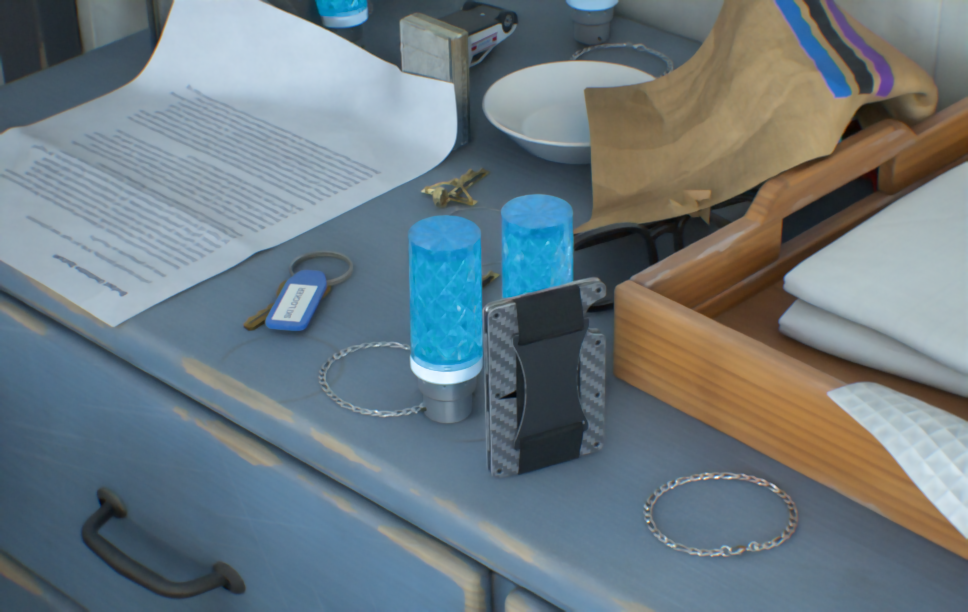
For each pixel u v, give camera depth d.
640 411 0.924
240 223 1.082
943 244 0.968
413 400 0.936
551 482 0.879
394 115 1.176
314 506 0.953
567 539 0.844
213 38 1.214
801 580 0.818
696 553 0.832
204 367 0.966
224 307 1.011
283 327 0.981
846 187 1.104
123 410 1.045
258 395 0.944
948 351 0.894
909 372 0.914
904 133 1.032
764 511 0.858
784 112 0.996
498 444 0.871
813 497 0.865
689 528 0.849
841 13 1.050
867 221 0.993
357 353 0.971
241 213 1.092
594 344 0.867
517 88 1.177
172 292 1.022
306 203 1.100
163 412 1.017
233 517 1.010
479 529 0.857
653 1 1.311
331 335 0.986
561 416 0.874
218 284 1.030
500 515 0.860
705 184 1.022
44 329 1.075
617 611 0.812
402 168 1.134
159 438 1.031
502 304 0.839
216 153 1.154
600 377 0.877
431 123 1.152
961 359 0.890
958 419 0.821
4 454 1.164
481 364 0.907
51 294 1.035
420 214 1.089
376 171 1.131
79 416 1.082
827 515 0.854
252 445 0.977
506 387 0.858
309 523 0.963
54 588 1.205
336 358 0.966
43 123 1.194
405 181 1.120
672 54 1.259
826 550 0.834
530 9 1.324
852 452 0.849
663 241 1.058
